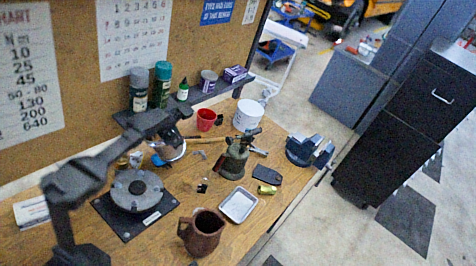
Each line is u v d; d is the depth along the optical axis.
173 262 0.941
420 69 1.873
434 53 1.786
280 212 1.245
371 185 2.442
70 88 0.834
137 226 0.982
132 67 0.979
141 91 0.971
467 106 1.787
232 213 1.160
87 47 0.796
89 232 0.923
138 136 0.720
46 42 0.694
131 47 0.922
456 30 2.604
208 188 1.220
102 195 1.025
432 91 1.881
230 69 1.459
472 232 2.931
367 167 2.397
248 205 1.215
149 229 1.000
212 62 1.357
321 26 6.945
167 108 1.164
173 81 1.211
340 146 3.353
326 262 2.116
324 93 3.747
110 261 0.870
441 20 2.646
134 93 0.971
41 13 0.642
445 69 1.782
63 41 0.729
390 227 2.597
